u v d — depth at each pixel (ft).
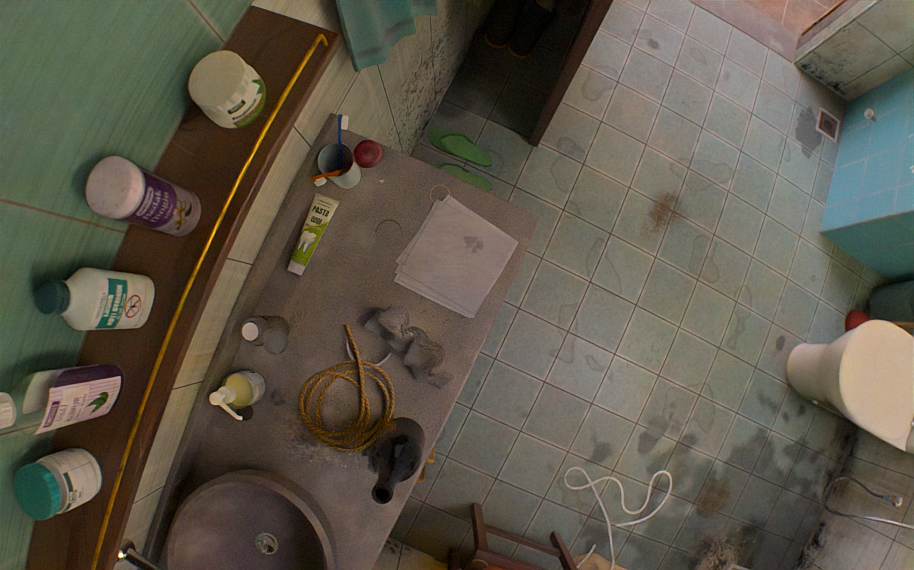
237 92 1.345
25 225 1.058
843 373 3.906
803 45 5.389
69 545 1.447
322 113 2.691
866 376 3.878
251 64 1.549
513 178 5.507
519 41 5.388
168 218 1.346
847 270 5.415
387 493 2.001
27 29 0.803
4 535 1.293
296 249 2.871
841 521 4.815
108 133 1.232
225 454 2.893
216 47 1.521
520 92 5.568
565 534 5.265
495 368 5.387
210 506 2.627
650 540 5.247
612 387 5.363
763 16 5.620
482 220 2.950
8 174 0.937
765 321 5.388
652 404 5.346
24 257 1.095
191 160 1.530
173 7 1.221
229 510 2.741
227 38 1.552
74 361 1.481
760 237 5.449
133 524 2.393
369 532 2.860
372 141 2.449
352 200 2.979
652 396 5.352
